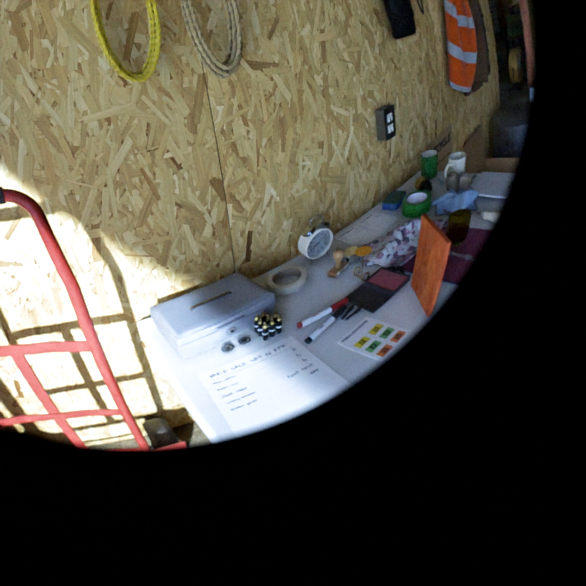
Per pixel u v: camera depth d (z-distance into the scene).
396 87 1.111
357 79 1.054
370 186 1.028
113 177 0.828
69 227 0.786
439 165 1.171
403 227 0.707
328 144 0.992
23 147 0.787
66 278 0.534
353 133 1.025
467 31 1.152
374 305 0.503
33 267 0.748
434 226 0.447
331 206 0.974
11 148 0.780
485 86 1.413
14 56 0.809
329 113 1.005
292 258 0.919
